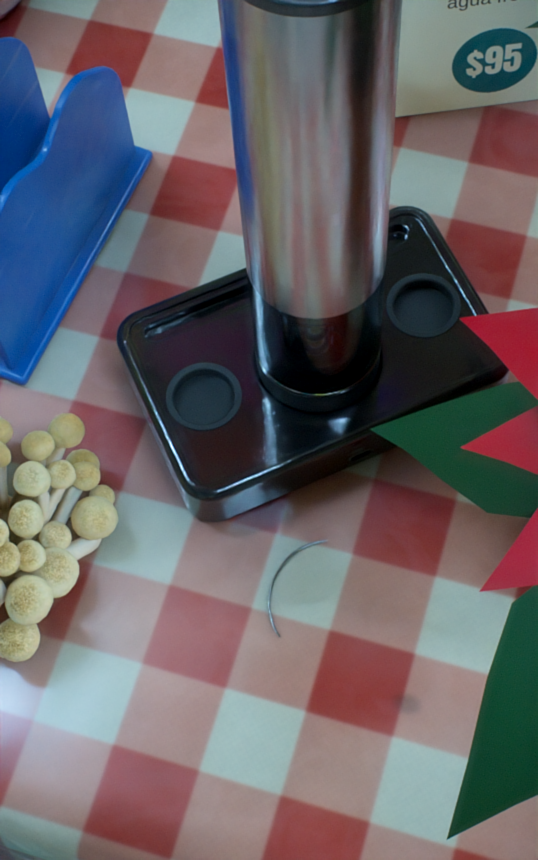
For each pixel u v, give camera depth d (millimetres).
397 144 675
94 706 560
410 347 595
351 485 598
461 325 599
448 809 537
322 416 582
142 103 693
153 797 543
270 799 541
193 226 659
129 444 611
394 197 662
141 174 669
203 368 594
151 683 563
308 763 547
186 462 576
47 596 540
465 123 679
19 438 614
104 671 566
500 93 677
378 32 383
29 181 570
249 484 570
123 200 661
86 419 617
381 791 541
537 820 534
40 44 712
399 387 587
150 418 586
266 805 540
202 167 674
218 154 677
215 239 656
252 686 561
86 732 555
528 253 645
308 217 452
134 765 549
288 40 375
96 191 642
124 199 661
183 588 580
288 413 584
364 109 409
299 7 362
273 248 476
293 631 570
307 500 596
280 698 558
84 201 633
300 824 537
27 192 572
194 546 588
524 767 381
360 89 399
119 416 617
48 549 564
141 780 546
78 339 635
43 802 544
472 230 652
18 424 617
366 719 553
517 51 657
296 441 578
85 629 574
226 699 559
